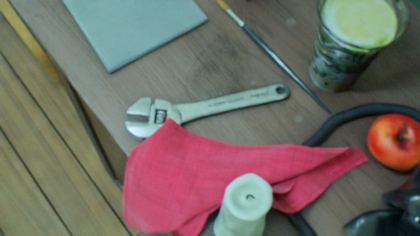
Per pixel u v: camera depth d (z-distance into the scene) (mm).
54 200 1445
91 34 675
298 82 652
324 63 597
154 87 652
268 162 583
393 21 558
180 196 580
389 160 573
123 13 692
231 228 518
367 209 591
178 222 575
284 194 583
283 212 588
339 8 564
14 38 1663
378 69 667
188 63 667
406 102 648
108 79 656
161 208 589
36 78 1604
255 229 522
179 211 576
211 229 580
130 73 660
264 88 644
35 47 1461
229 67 666
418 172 547
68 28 687
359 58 555
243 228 506
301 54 675
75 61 666
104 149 1120
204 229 579
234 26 692
